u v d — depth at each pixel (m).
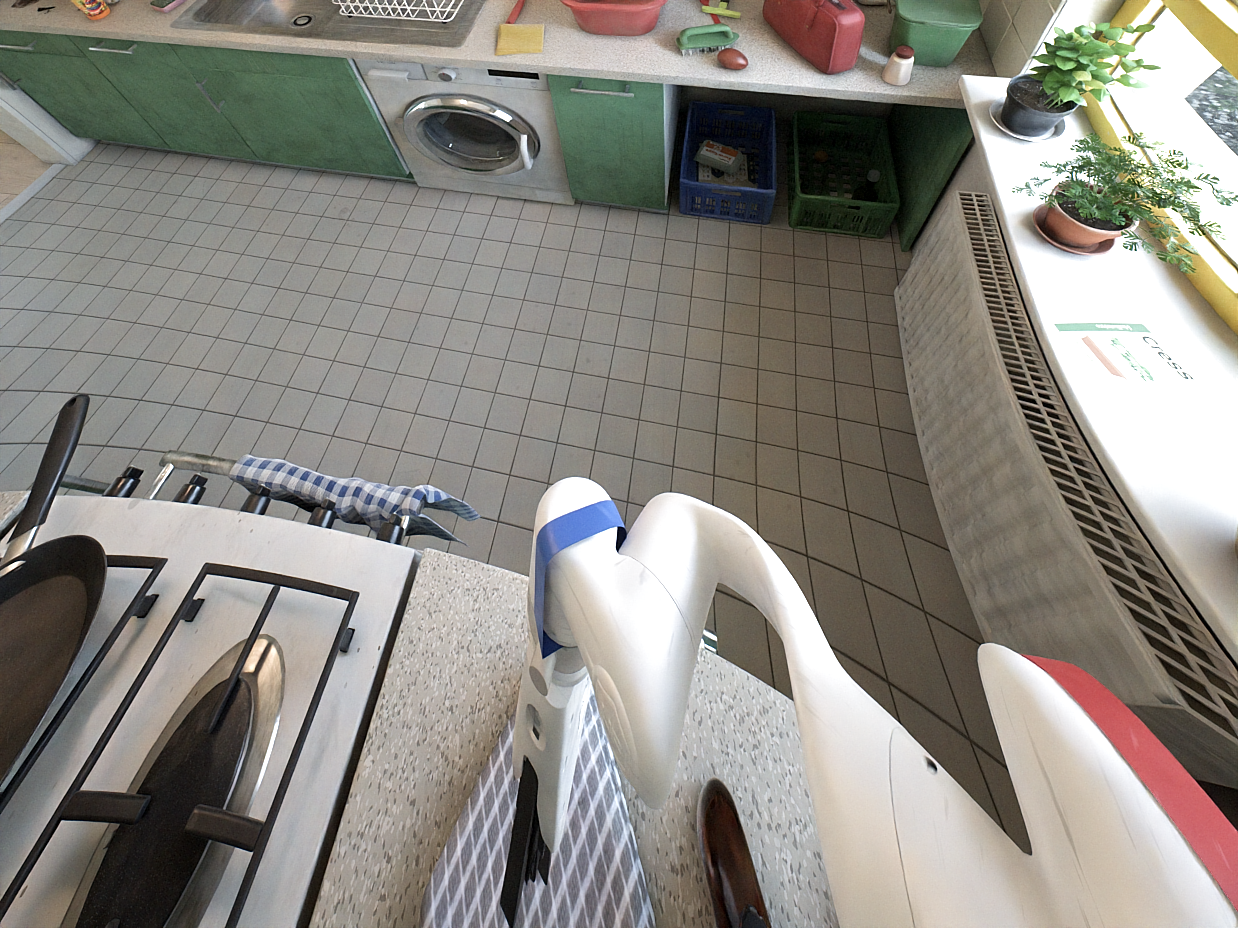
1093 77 1.205
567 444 1.804
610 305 2.107
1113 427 0.961
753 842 0.832
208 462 1.205
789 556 1.598
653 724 0.527
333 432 1.878
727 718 0.862
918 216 2.017
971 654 1.527
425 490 1.138
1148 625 1.044
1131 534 1.086
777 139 2.576
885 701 1.490
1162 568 1.070
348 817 0.866
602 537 0.595
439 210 2.451
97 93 2.441
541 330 2.063
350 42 1.922
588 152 2.073
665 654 0.544
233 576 0.960
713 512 0.604
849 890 0.461
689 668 0.556
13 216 2.607
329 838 0.885
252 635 0.923
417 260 2.295
